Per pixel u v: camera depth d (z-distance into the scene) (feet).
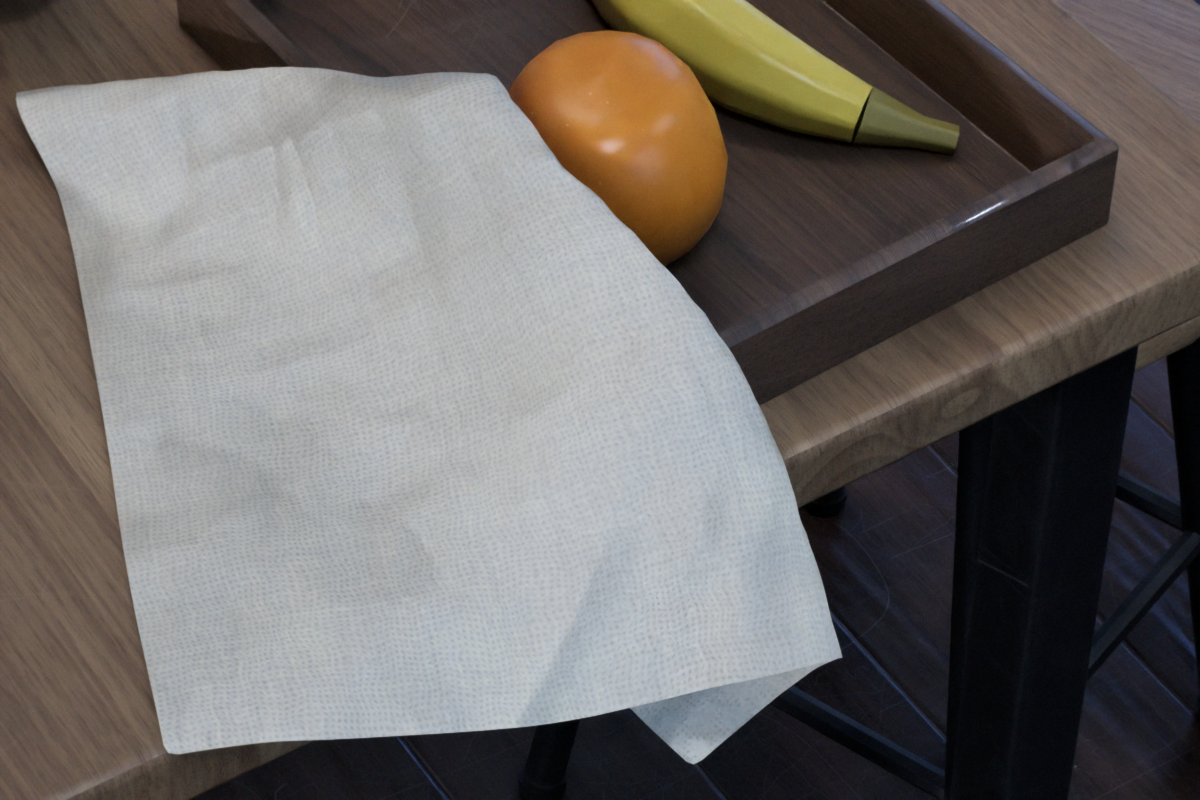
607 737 6.390
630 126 3.439
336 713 3.233
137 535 3.362
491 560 3.333
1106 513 4.064
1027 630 4.146
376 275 3.523
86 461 3.436
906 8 3.777
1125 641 6.553
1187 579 6.661
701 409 3.351
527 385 3.409
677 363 3.348
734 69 3.707
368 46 3.855
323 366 3.505
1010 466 4.014
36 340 3.554
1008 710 4.264
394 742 6.381
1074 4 5.494
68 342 3.552
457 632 3.292
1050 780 4.400
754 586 3.349
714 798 6.292
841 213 3.666
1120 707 6.441
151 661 3.252
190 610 3.296
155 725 3.204
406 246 3.506
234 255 3.606
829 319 3.471
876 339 3.543
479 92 3.451
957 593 5.361
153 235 3.647
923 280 3.530
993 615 4.198
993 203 3.533
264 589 3.311
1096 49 3.878
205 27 3.839
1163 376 7.042
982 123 3.751
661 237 3.492
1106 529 4.087
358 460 3.429
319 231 3.569
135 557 3.342
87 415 3.480
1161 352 5.022
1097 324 3.598
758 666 3.347
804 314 3.439
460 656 3.285
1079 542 4.071
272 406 3.480
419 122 3.476
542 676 3.312
